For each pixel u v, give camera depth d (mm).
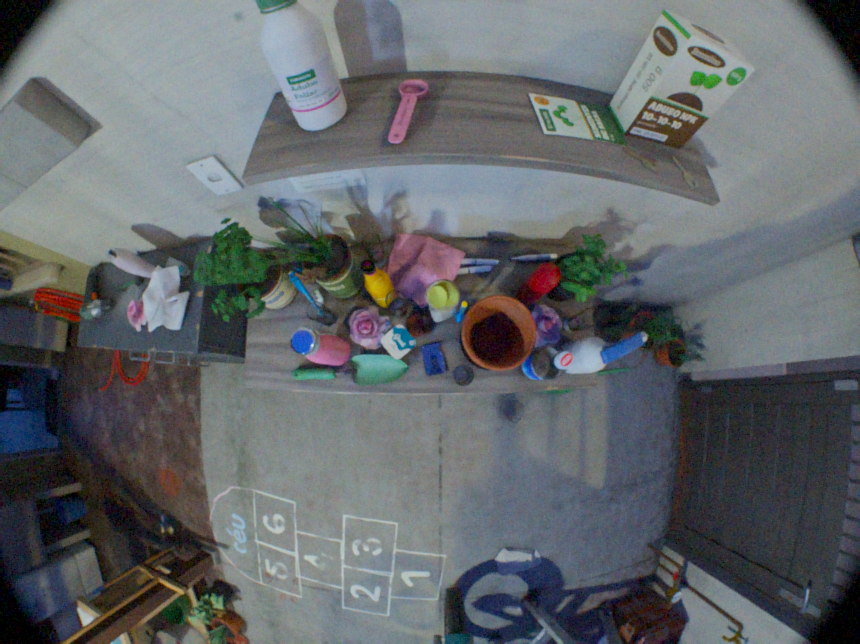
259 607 1245
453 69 293
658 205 546
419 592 1295
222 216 601
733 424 982
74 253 569
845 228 335
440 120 275
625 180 275
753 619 449
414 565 1331
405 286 715
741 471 853
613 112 277
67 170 266
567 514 1363
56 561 804
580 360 600
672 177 264
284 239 768
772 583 453
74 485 1268
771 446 706
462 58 274
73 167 268
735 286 1003
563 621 1208
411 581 1311
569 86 290
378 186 563
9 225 302
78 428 1448
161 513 1354
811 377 549
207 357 951
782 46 105
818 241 451
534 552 1327
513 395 1489
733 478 899
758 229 516
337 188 560
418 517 1386
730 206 464
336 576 1315
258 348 743
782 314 712
